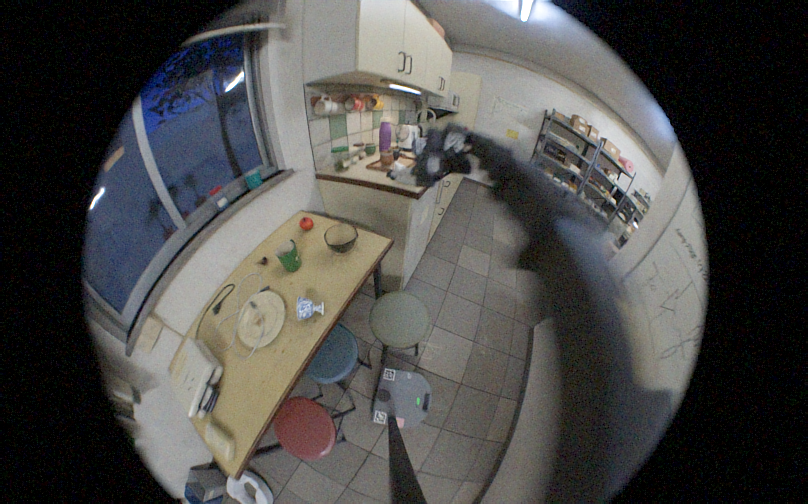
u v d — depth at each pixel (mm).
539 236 77
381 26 222
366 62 351
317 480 545
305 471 574
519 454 517
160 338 248
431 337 1232
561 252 60
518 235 106
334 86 567
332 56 309
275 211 726
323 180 871
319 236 735
